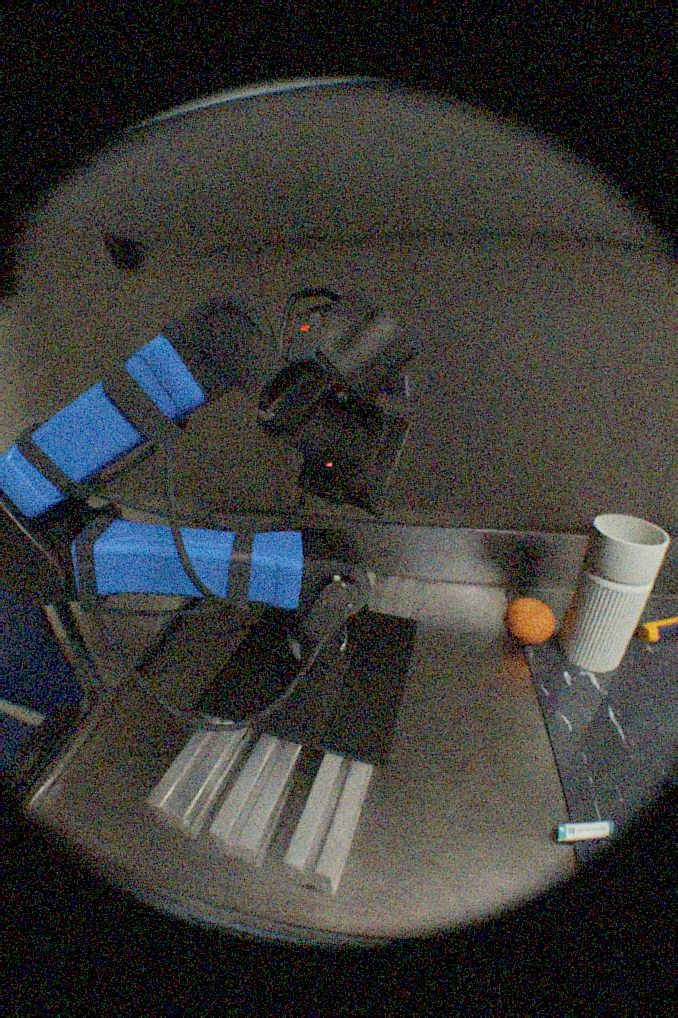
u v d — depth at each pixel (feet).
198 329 0.792
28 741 1.505
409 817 0.997
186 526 2.307
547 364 1.583
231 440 2.011
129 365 0.825
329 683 1.234
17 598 0.962
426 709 1.333
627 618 1.300
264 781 1.006
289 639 1.274
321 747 1.062
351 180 0.925
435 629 1.712
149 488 2.240
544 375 1.604
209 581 1.093
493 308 1.534
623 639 1.345
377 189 0.991
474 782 1.078
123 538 1.038
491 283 1.494
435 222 1.302
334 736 1.092
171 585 1.083
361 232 1.450
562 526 1.875
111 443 0.897
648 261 1.318
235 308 0.785
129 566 1.036
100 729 1.250
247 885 0.835
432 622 1.755
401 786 1.083
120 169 0.718
